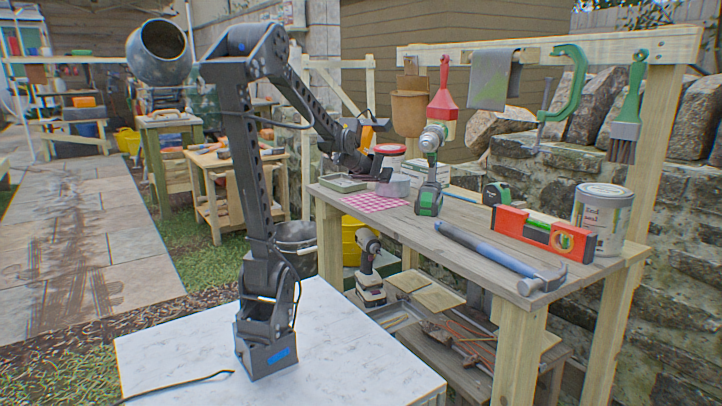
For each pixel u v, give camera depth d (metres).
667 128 0.833
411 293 1.430
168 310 1.883
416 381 0.704
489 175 1.465
